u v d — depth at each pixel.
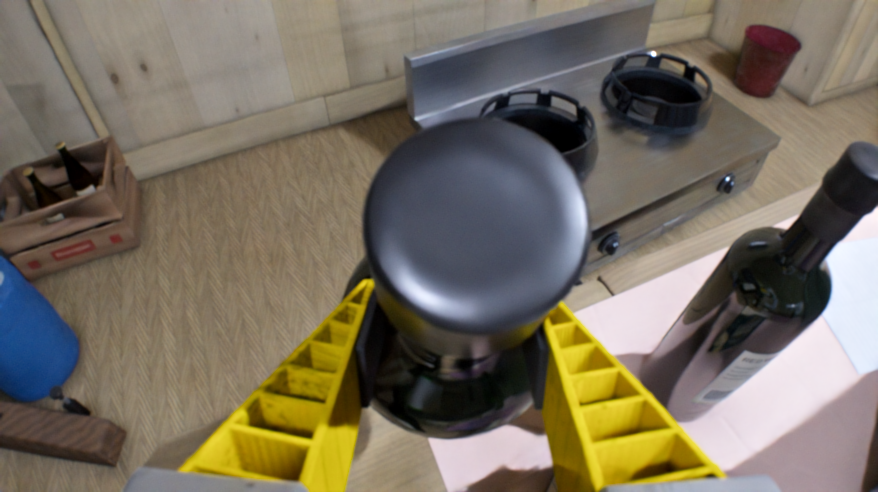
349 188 1.727
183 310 1.402
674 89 1.741
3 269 1.098
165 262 1.522
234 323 1.373
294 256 1.531
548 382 0.111
